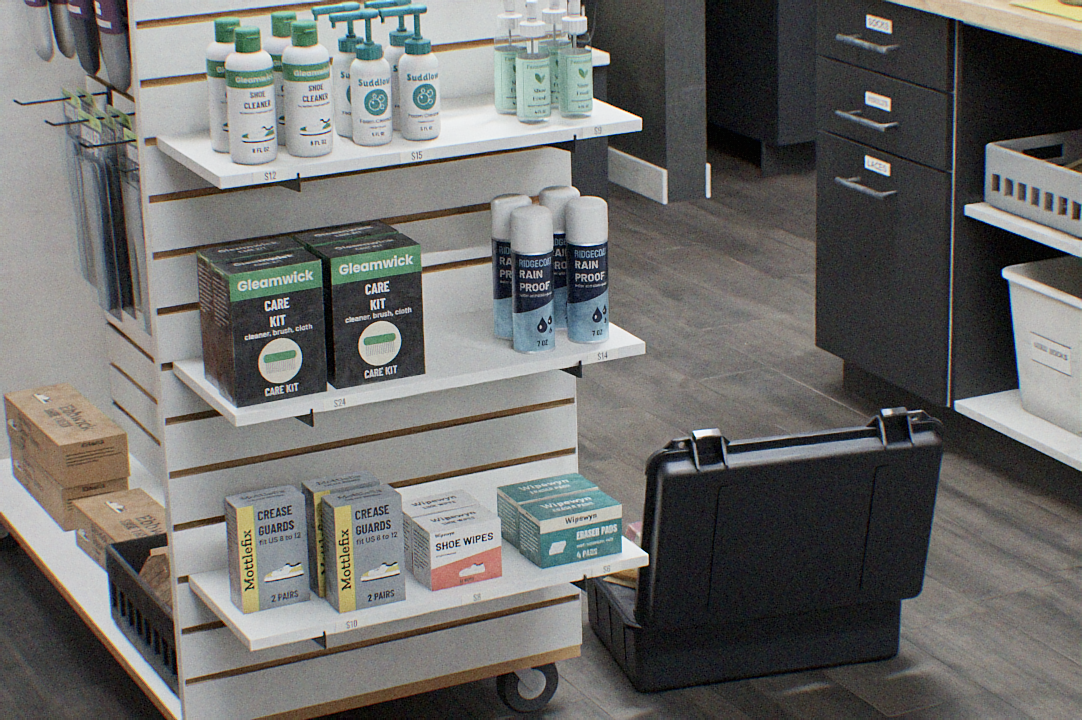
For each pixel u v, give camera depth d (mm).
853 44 4949
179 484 3494
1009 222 4712
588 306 3453
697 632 3998
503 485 3721
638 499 4823
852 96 5059
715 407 5310
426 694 4041
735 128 7238
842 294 5210
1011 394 4972
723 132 7666
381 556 3400
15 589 4488
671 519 3788
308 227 3479
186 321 3436
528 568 3528
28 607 4411
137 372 4577
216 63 3210
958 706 3947
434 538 3439
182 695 3588
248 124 3169
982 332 4930
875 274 5087
